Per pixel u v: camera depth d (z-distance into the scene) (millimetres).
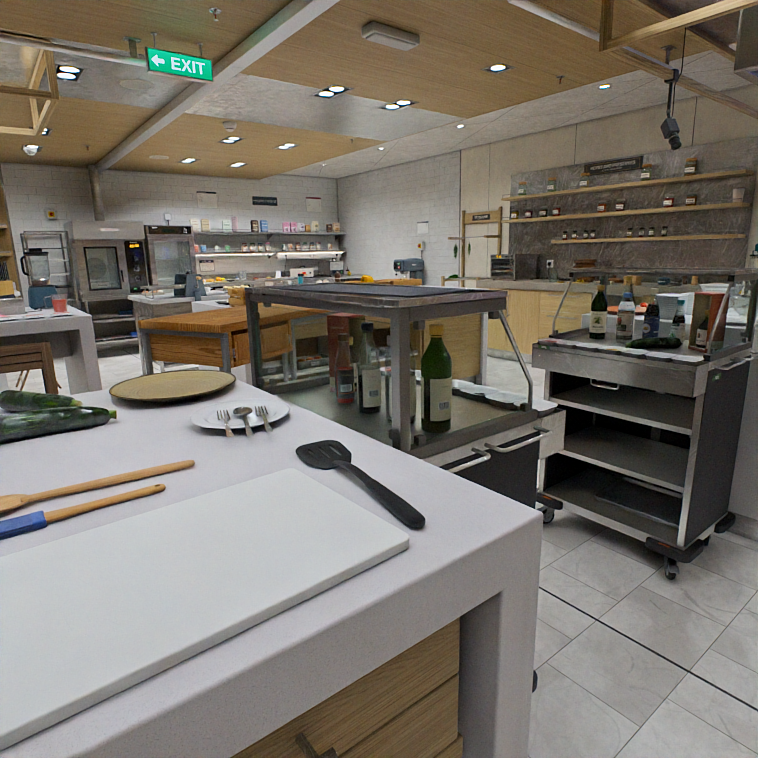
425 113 4579
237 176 7888
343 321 1404
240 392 1277
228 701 412
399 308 883
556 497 2334
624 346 2069
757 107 4223
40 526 640
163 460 855
